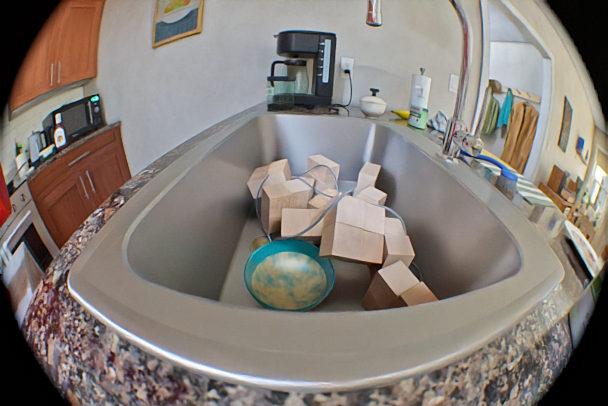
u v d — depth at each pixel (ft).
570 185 2.528
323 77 2.310
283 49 2.122
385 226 1.025
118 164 3.469
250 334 0.231
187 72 2.806
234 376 0.170
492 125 5.505
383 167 1.723
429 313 0.252
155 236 0.484
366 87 2.989
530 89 2.862
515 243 0.382
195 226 0.737
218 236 0.960
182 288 0.595
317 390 0.168
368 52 2.636
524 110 3.486
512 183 0.668
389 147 1.610
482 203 0.591
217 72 2.865
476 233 0.604
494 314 0.208
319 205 1.393
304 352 0.214
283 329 0.244
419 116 1.878
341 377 0.178
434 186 0.959
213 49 2.612
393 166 1.518
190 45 2.509
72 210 2.013
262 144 1.843
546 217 0.508
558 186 2.356
